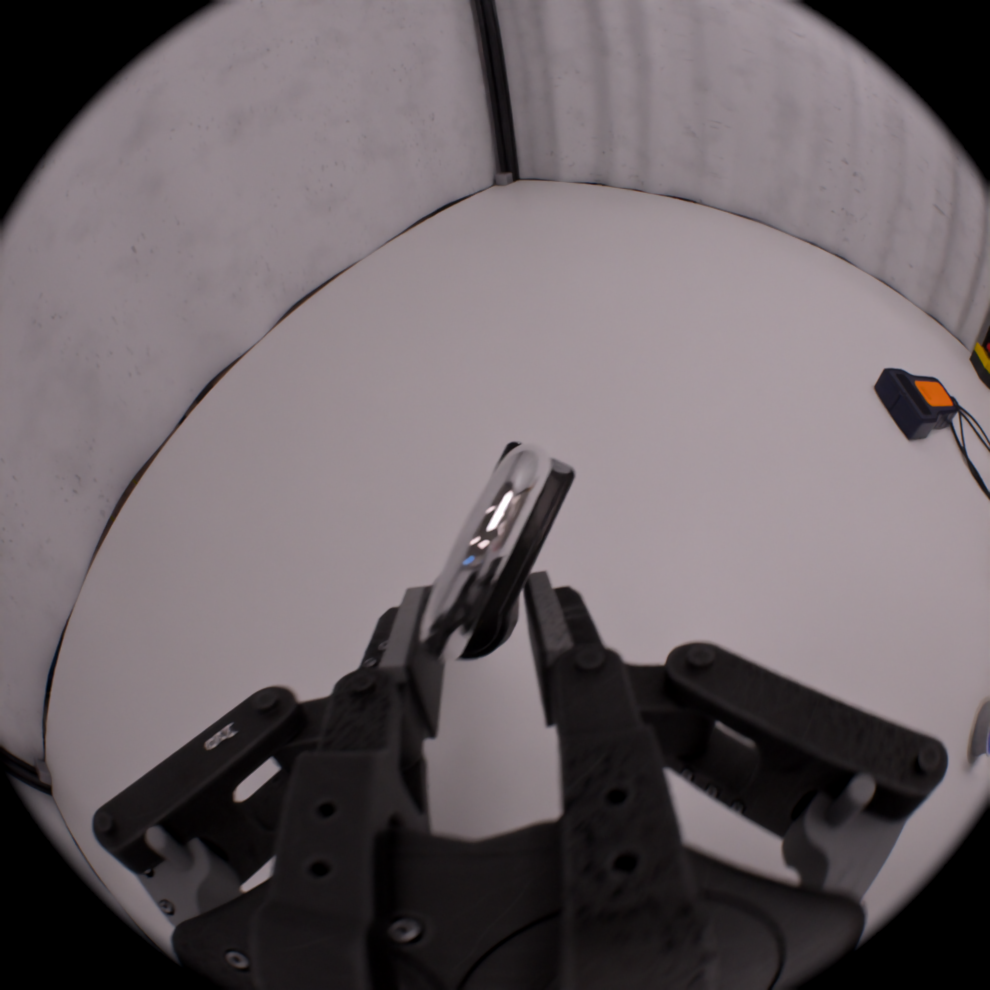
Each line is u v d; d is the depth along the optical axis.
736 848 0.108
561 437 0.254
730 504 0.214
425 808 0.054
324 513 0.241
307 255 0.407
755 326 0.310
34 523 0.159
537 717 0.166
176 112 0.111
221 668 0.186
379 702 0.058
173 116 0.112
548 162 0.621
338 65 0.230
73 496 0.218
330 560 0.222
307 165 0.320
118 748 0.140
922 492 0.192
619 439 0.248
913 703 0.115
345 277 0.449
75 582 0.218
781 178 0.408
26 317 0.091
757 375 0.272
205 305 0.308
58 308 0.130
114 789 0.113
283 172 0.301
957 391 0.250
